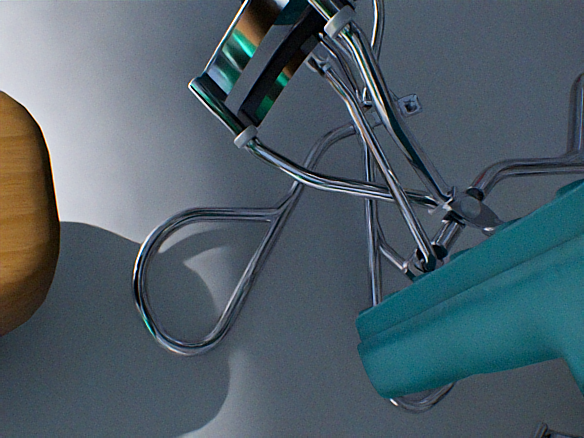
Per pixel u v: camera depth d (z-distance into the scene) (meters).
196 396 0.120
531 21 0.209
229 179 0.141
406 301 0.071
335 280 0.141
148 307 0.119
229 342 0.126
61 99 0.132
